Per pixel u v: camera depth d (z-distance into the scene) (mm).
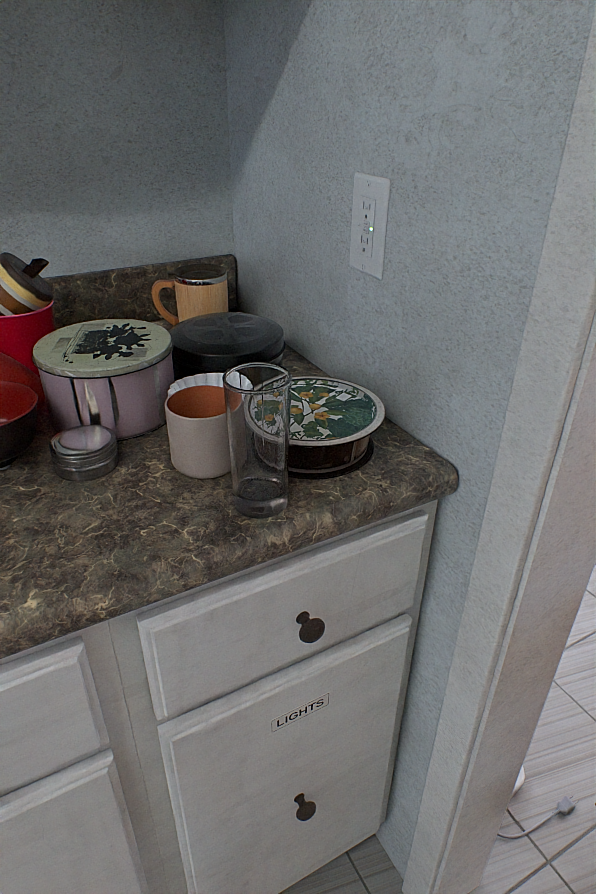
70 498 631
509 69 502
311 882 1128
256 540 583
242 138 963
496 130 529
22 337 827
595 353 502
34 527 591
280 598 640
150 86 914
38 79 843
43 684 536
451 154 582
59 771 626
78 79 866
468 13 525
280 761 798
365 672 797
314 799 898
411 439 738
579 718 1419
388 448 720
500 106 519
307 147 802
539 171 501
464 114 556
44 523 596
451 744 828
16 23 803
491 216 557
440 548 760
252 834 855
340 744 857
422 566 782
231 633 628
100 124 905
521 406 564
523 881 1134
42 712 552
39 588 521
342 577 676
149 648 586
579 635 1630
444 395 680
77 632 554
